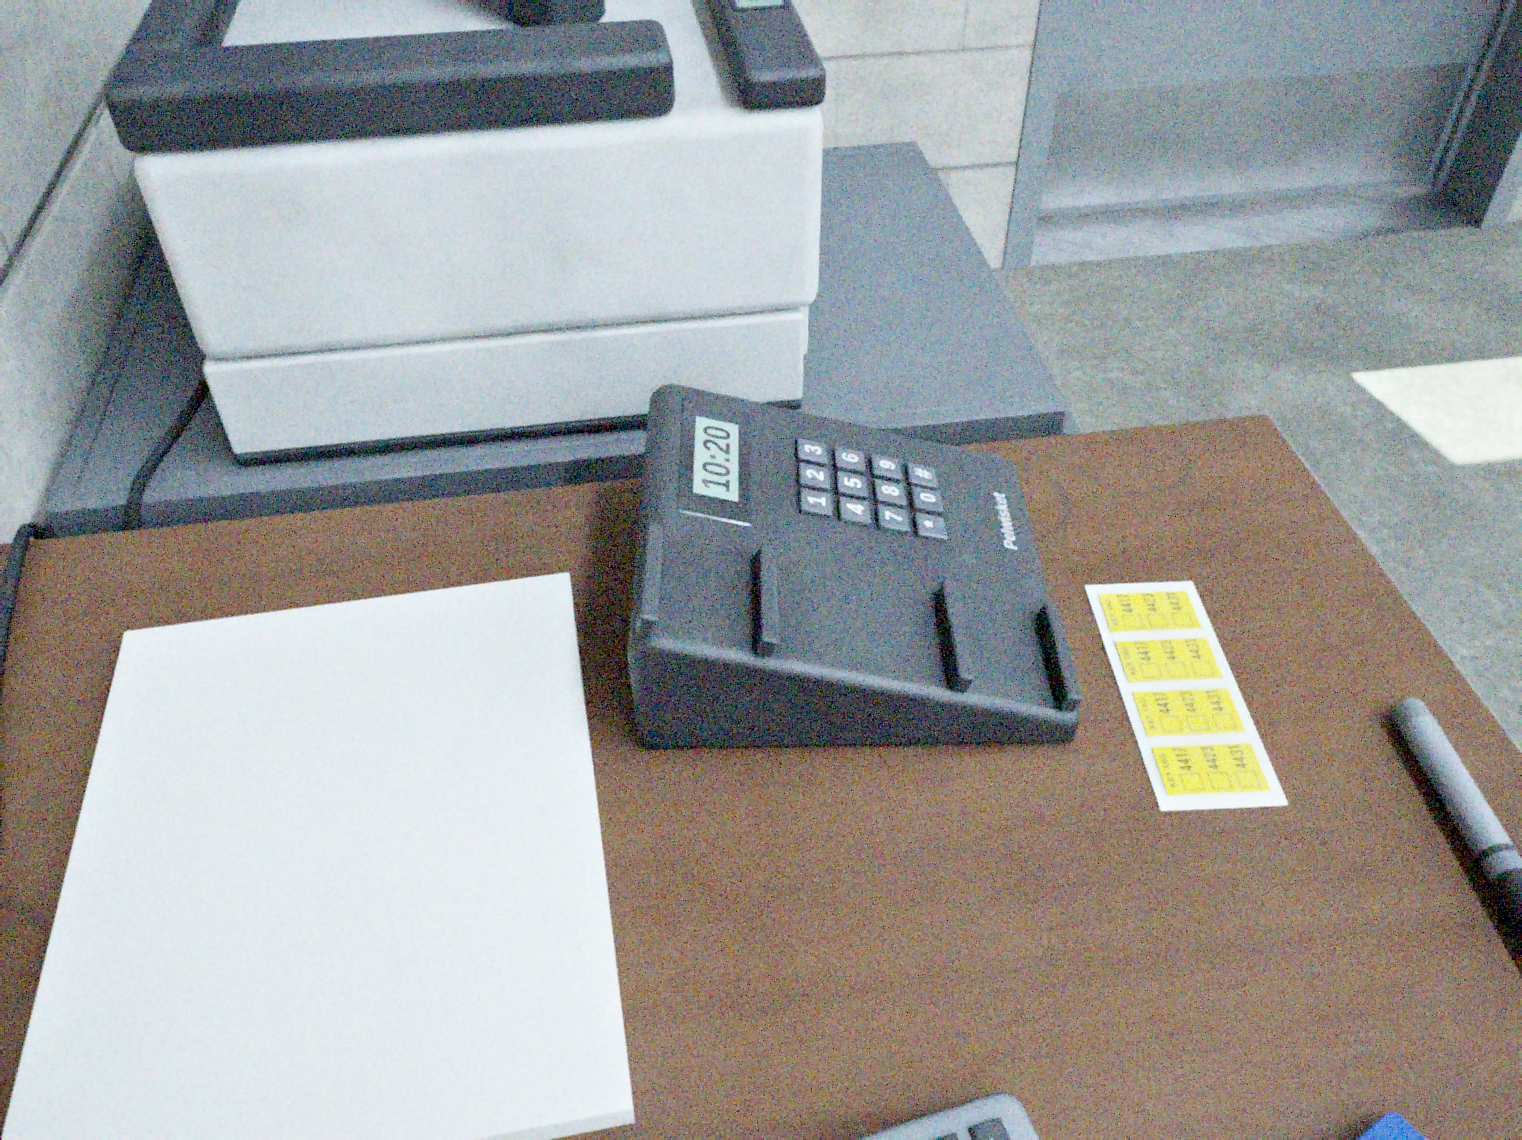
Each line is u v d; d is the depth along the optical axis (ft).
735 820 1.773
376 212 2.178
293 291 2.255
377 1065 1.478
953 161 7.106
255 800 1.755
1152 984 1.589
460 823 1.725
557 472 2.546
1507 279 7.512
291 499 2.490
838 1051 1.528
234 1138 1.418
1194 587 2.105
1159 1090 1.490
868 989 1.586
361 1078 1.467
